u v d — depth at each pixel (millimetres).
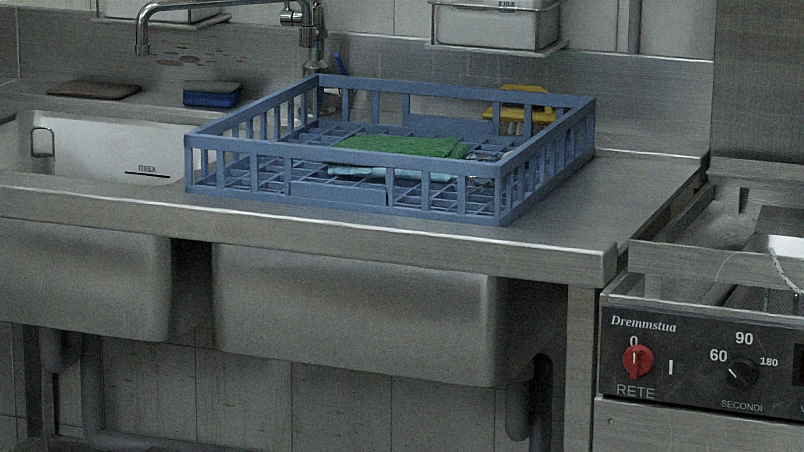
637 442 2779
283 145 2992
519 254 2819
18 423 4075
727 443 2732
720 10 3263
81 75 3802
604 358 2760
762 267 2766
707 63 3371
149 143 3590
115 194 3043
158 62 3737
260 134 3306
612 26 3427
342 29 3605
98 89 3717
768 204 3316
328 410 3813
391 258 2891
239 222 2964
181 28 3560
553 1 3394
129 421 3978
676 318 2709
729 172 3259
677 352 2720
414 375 3061
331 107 3579
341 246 2914
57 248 3231
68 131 3643
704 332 2700
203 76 3711
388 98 3592
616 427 2784
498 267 2835
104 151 3627
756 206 3324
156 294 3193
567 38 3461
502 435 3696
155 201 3009
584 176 3226
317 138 3401
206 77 3710
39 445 3962
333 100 3631
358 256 2909
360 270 3049
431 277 3010
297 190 3004
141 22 3358
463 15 3377
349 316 3075
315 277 3079
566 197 3102
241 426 3890
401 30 3565
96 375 3821
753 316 2687
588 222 2968
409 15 3552
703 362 2711
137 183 3619
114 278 3207
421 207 2939
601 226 2948
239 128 3527
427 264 2873
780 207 3308
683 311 2714
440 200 3024
